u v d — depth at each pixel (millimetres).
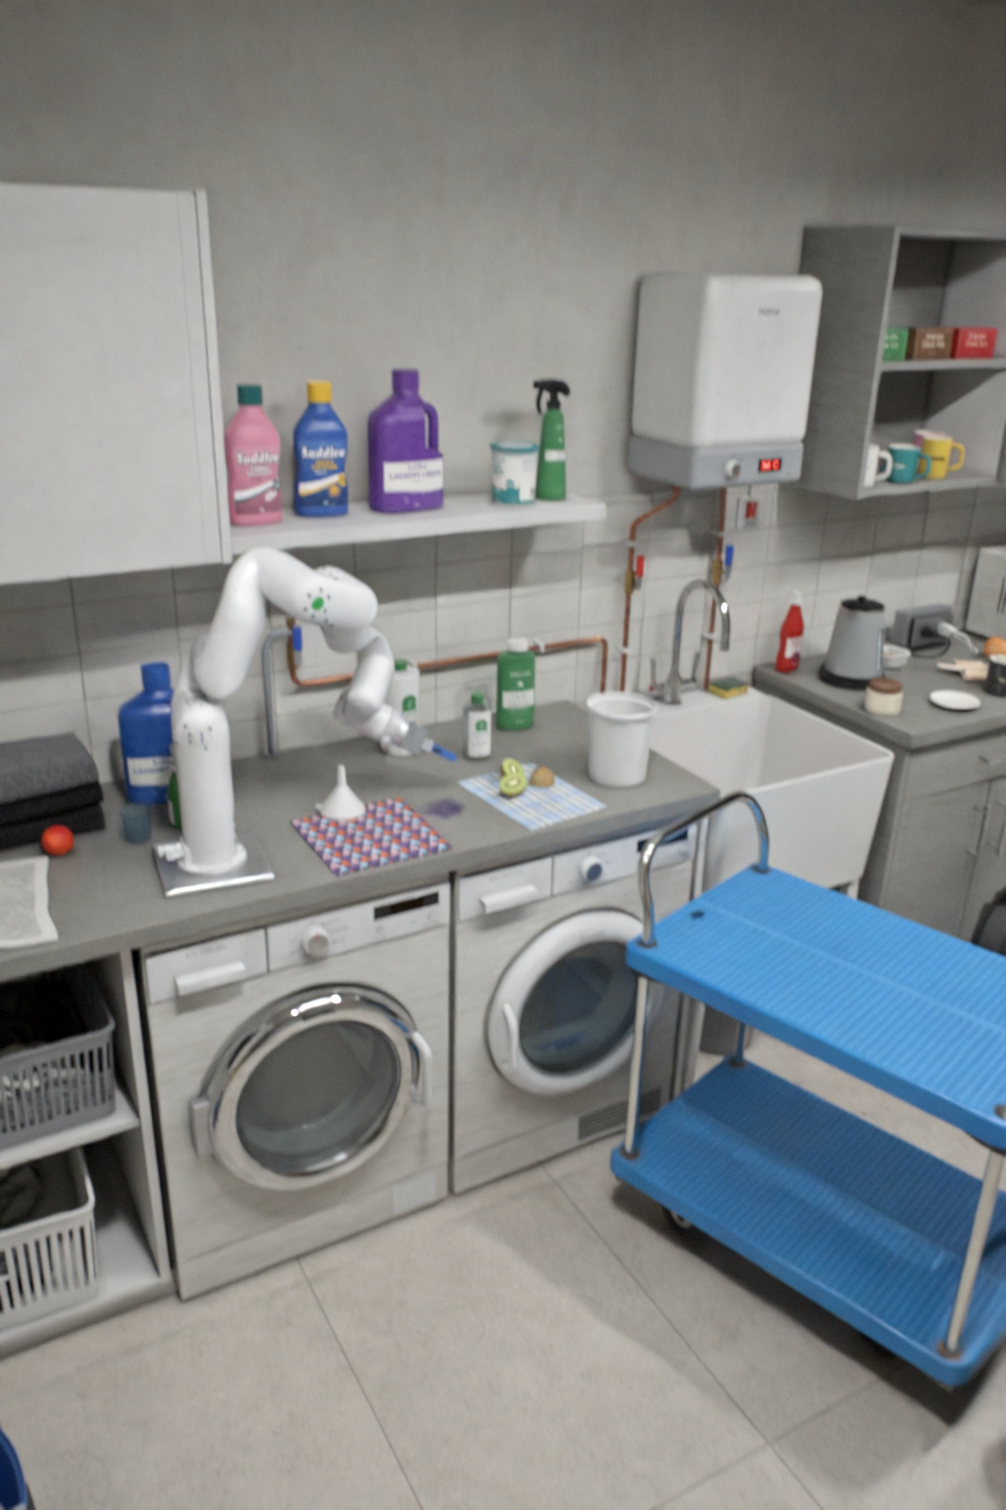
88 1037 2049
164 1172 2223
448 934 2324
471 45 2331
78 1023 2402
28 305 1845
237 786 2481
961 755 3000
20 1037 2276
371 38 2234
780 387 2652
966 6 2881
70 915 1985
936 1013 2090
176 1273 2325
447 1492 1992
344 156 2287
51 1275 2295
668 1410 2144
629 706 2574
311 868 2156
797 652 3250
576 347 2687
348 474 2525
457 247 2464
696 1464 2048
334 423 2335
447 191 2411
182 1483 1996
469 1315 2327
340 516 2411
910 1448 2085
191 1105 2142
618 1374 2211
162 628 2438
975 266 3073
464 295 2509
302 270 2325
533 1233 2527
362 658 2311
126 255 1889
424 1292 2376
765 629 3292
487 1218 2564
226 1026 2141
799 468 2774
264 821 2331
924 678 3240
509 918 2389
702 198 2710
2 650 2296
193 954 2048
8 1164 2054
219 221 2217
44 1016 2327
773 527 3173
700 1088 2691
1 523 1939
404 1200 2532
